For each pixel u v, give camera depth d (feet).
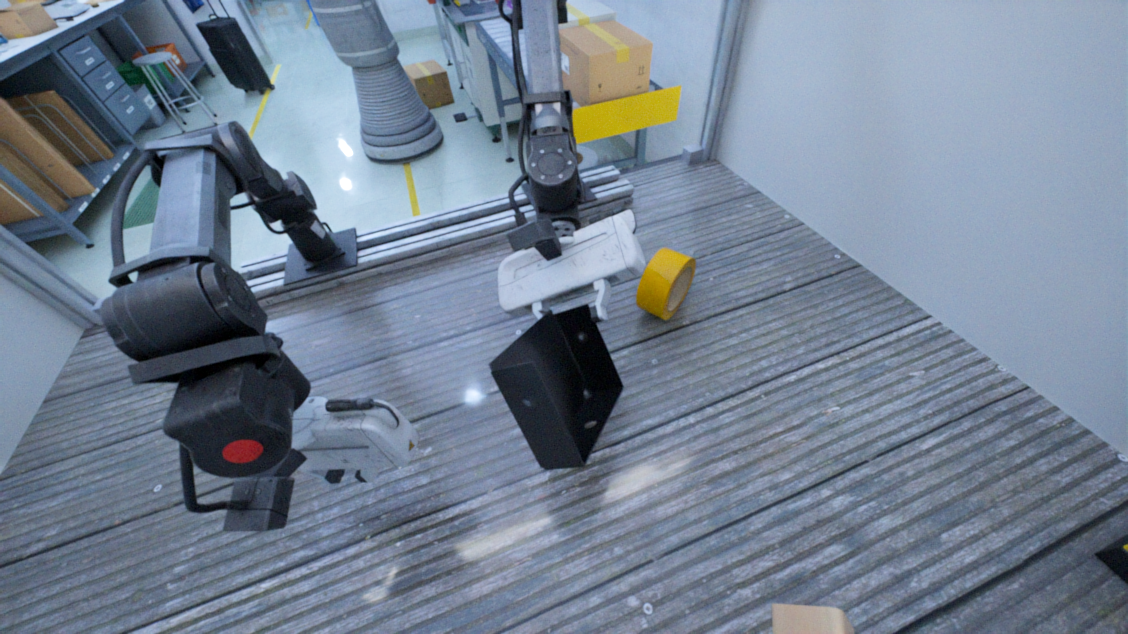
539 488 1.729
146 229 8.555
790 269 2.494
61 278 2.435
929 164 1.971
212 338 0.982
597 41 4.724
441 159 9.674
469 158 9.601
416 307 2.517
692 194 3.115
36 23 8.966
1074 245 1.591
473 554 1.580
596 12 5.260
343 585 1.543
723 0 2.676
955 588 1.399
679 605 1.425
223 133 1.462
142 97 11.977
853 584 1.428
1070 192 1.557
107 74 9.911
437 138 9.893
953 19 1.721
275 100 13.344
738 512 1.609
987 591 1.387
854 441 1.762
